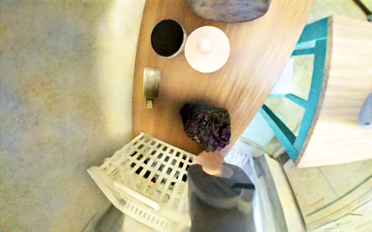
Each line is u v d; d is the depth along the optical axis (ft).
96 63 0.524
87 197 0.768
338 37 0.283
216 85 0.748
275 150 3.598
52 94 0.348
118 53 0.644
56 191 0.447
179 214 0.568
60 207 0.474
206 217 0.247
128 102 1.003
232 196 0.278
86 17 0.335
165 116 0.998
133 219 1.248
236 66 0.651
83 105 0.550
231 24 0.538
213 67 0.629
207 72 0.723
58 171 0.459
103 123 0.777
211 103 0.821
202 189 0.329
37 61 0.235
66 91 0.415
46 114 0.343
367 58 0.234
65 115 0.450
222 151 1.007
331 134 0.517
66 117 0.459
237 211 0.252
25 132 0.256
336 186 1.242
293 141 0.867
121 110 0.946
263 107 1.705
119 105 0.893
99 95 0.646
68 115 0.469
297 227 1.504
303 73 2.249
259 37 0.527
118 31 0.550
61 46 0.303
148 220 1.227
